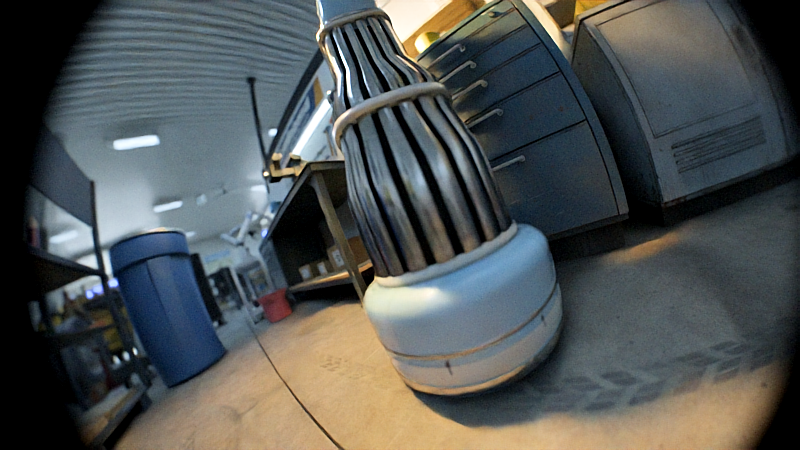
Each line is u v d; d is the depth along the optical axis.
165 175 3.969
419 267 0.327
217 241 11.300
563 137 0.498
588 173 0.486
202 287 2.583
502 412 0.244
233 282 4.859
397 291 0.335
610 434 0.127
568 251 0.623
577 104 0.442
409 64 0.348
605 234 0.534
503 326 0.263
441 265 0.311
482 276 0.274
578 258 0.603
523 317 0.269
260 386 0.518
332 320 1.060
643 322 0.240
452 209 0.312
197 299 0.933
